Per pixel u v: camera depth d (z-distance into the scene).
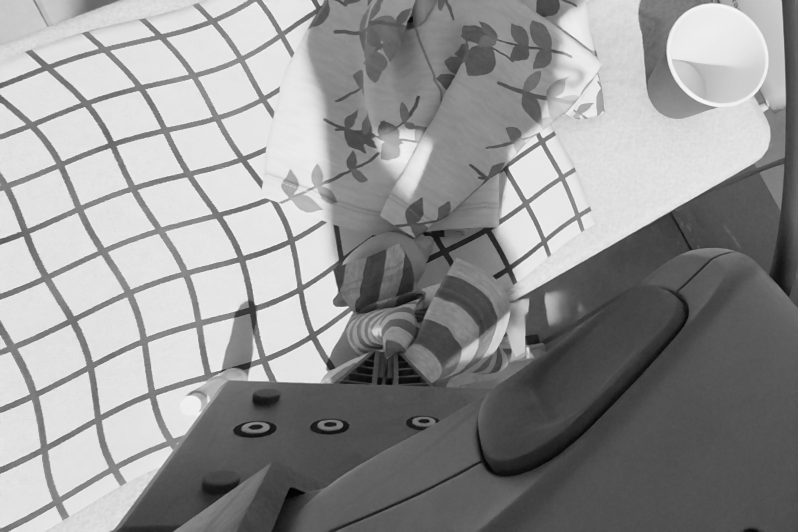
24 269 0.439
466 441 0.081
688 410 0.074
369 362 0.251
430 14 0.511
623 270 1.419
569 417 0.072
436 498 0.071
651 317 0.084
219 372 0.457
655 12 0.577
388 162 0.494
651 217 0.550
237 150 0.481
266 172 0.481
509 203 0.521
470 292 0.305
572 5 0.535
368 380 0.233
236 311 0.465
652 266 1.436
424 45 0.507
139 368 0.446
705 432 0.075
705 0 0.900
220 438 0.136
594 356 0.085
